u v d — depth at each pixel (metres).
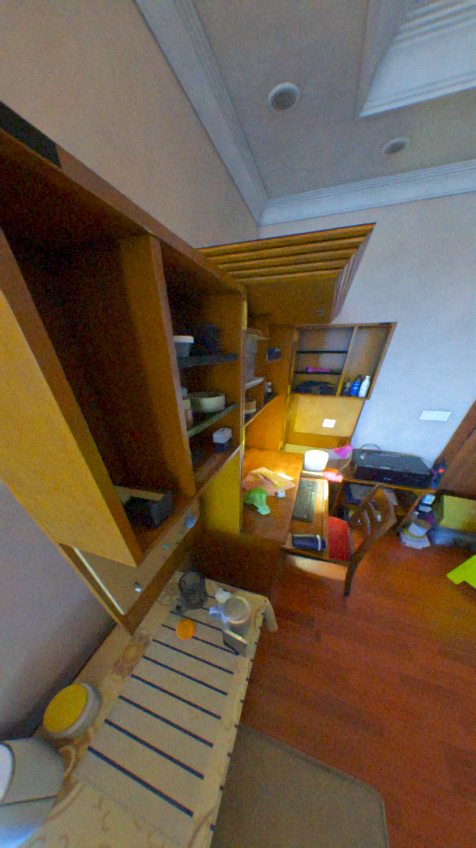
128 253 0.261
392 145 0.875
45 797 0.437
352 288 1.331
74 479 0.248
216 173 0.834
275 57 0.611
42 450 0.234
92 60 0.415
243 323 0.543
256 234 1.305
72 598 0.611
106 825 0.435
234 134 0.808
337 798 0.571
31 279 0.285
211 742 0.525
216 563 1.278
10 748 0.405
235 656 0.672
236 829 0.535
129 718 0.560
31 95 0.351
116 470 0.480
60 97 0.384
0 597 0.449
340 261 0.429
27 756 0.420
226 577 1.337
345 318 1.419
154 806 0.452
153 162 0.577
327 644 1.161
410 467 1.548
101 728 0.546
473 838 0.700
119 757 0.507
